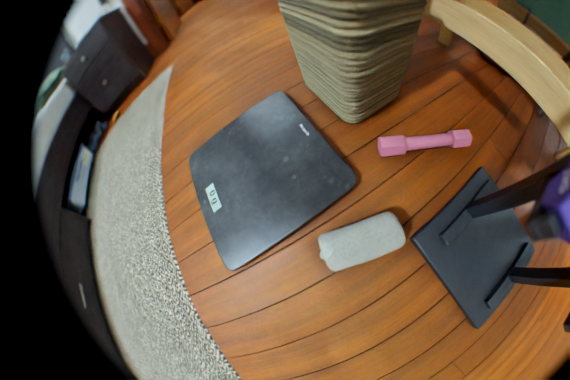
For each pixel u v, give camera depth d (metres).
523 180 0.143
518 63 0.178
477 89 0.411
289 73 0.470
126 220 0.301
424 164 0.330
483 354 0.135
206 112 0.441
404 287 0.241
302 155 0.329
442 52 0.489
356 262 0.229
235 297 0.242
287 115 0.372
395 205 0.303
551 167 0.097
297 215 0.284
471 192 0.278
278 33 0.599
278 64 0.495
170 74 0.618
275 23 0.656
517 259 0.199
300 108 0.410
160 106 0.500
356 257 0.225
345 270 0.263
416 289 0.236
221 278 0.257
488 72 0.448
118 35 0.366
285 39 0.567
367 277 0.255
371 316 0.223
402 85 0.421
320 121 0.388
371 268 0.261
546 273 0.108
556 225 0.060
